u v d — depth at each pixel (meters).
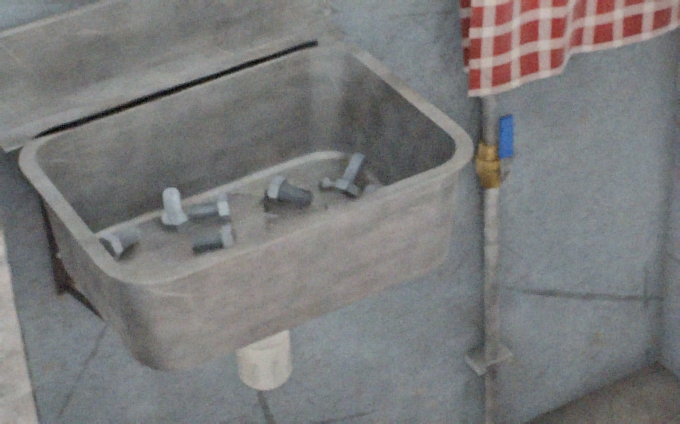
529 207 2.558
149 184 2.103
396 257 1.957
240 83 2.108
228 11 2.101
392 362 2.570
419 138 2.031
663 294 2.818
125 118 2.048
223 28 2.110
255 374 2.116
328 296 1.934
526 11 2.228
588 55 2.467
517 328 2.676
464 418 2.716
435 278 2.529
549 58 2.272
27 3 1.972
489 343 2.604
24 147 1.992
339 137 2.193
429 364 2.613
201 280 1.818
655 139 2.626
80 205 2.066
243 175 2.167
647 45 2.518
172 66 2.099
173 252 2.058
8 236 2.112
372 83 2.097
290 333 2.434
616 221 2.672
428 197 1.929
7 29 1.975
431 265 1.997
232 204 2.131
